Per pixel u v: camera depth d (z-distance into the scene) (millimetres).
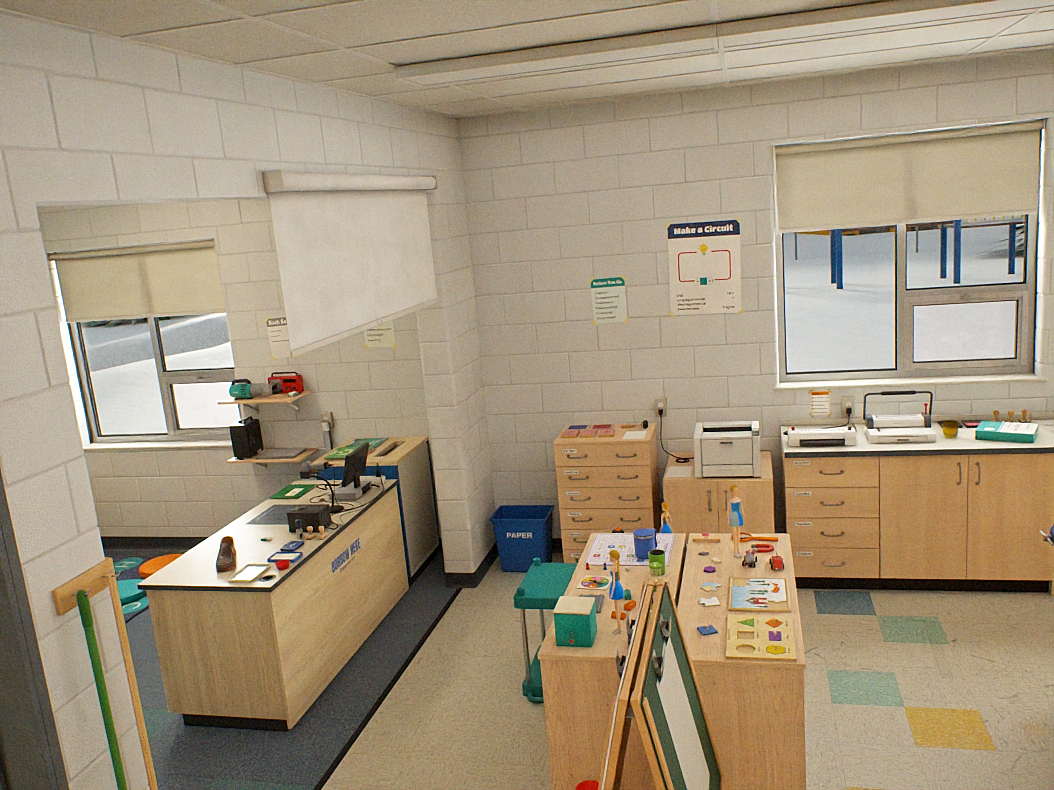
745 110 5315
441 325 5420
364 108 4324
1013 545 4934
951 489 4945
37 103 2321
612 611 3181
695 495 5265
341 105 4077
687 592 3329
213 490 6769
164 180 2817
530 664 4738
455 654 4917
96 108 2531
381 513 5388
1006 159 5120
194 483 6795
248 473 6665
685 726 2404
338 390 6342
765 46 3876
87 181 2487
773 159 5460
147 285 6597
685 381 5755
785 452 5087
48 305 2334
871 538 5107
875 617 4910
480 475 5946
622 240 5654
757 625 3011
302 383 6327
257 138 3364
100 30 2503
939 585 5146
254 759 4110
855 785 3572
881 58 4643
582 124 5554
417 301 4906
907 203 5290
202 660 4322
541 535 5821
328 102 3951
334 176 3830
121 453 6889
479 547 5870
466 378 5725
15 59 2255
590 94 5079
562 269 5780
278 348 6375
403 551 5702
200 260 6451
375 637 5201
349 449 5979
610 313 5767
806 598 5205
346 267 4054
